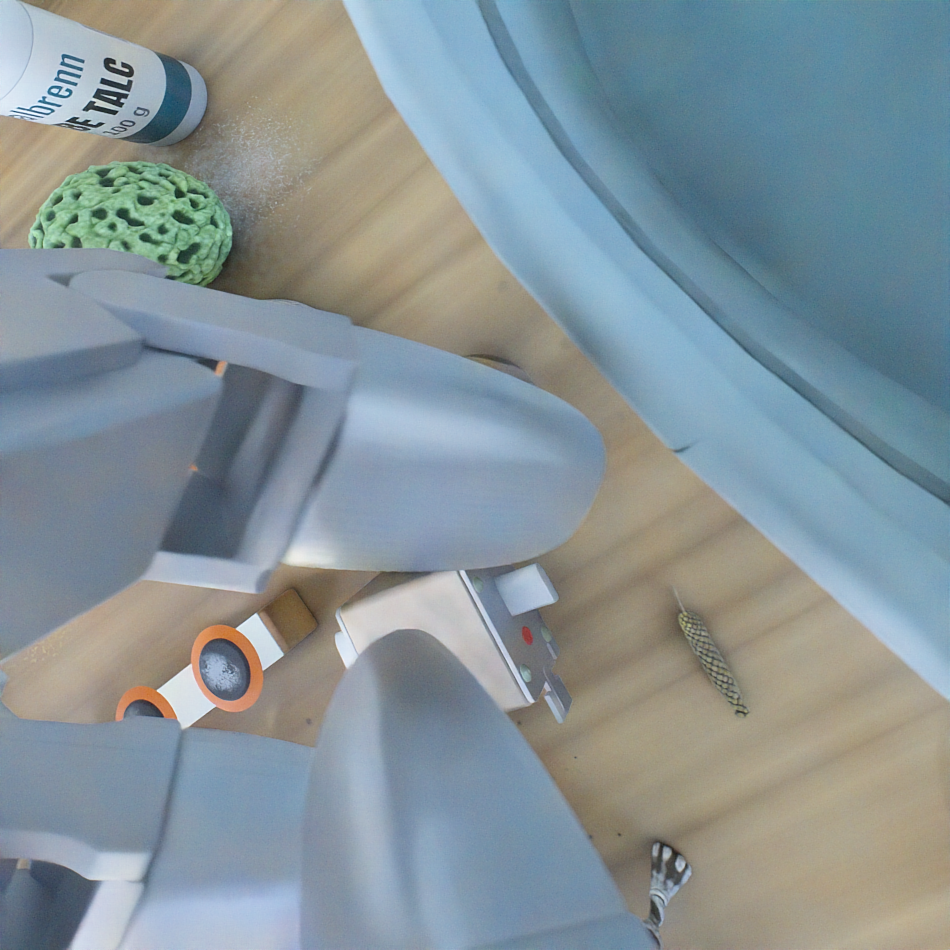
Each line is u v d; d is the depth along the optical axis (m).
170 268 0.240
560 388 0.223
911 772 0.173
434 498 0.060
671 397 0.065
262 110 0.290
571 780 0.206
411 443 0.058
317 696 0.244
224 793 0.069
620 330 0.068
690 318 0.095
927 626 0.055
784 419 0.082
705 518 0.200
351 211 0.265
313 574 0.251
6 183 0.355
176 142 0.305
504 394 0.067
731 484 0.063
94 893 0.062
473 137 0.079
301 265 0.271
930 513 0.083
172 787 0.068
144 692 0.250
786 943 0.179
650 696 0.200
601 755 0.203
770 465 0.062
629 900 0.195
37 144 0.349
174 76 0.284
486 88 0.104
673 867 0.189
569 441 0.067
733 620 0.194
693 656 0.197
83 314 0.051
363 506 0.058
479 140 0.078
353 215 0.264
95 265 0.063
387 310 0.253
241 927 0.063
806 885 0.179
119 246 0.233
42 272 0.057
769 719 0.187
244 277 0.282
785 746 0.185
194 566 0.057
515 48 0.138
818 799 0.181
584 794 0.204
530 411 0.066
